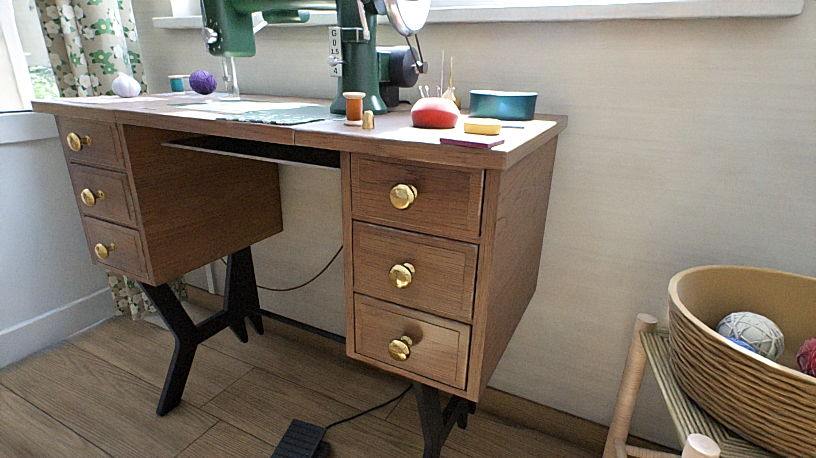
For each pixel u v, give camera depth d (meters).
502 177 0.504
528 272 0.798
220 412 1.120
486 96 0.700
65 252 1.351
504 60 0.864
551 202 0.908
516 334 1.042
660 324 0.884
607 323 0.933
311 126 0.586
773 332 0.612
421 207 0.553
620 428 0.811
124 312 1.413
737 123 0.728
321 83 1.074
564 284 0.950
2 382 1.204
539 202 0.764
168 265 0.921
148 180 0.849
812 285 0.652
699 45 0.719
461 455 1.014
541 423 1.078
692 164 0.775
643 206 0.832
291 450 0.939
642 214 0.837
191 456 0.994
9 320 1.249
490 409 1.137
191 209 0.946
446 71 0.923
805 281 0.657
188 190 0.931
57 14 1.113
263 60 1.132
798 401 0.455
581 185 0.871
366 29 0.656
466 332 0.583
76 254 1.381
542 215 0.822
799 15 0.654
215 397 1.170
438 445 0.840
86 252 1.407
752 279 0.684
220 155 0.987
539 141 0.605
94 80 1.139
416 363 0.638
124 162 0.820
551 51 0.821
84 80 1.131
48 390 1.179
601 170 0.845
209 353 1.345
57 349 1.345
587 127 0.833
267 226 1.162
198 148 0.795
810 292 0.654
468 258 0.547
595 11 0.736
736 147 0.738
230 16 0.787
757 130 0.719
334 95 1.067
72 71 1.117
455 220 0.537
